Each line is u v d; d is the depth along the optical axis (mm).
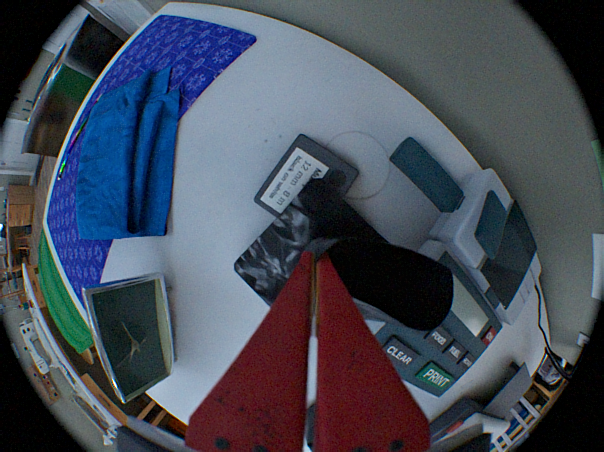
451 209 155
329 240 106
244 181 191
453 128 185
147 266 203
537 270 125
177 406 216
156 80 185
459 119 165
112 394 926
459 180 177
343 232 176
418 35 110
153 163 189
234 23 183
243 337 199
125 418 590
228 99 188
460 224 136
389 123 180
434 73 139
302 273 94
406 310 139
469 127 161
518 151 117
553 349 159
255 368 57
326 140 185
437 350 148
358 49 182
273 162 189
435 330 144
